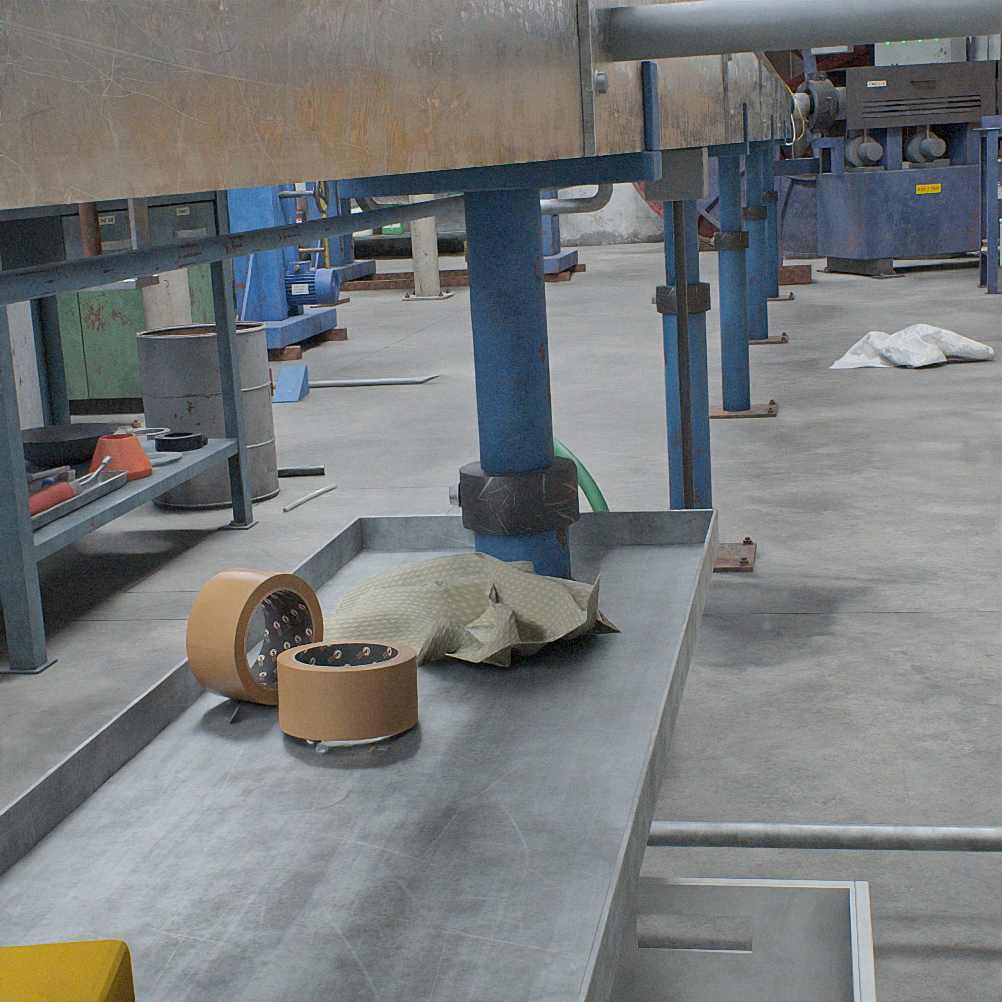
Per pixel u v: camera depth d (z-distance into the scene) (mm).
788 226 12555
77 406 6514
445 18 704
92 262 907
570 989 838
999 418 5211
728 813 2277
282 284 8157
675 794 2354
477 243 1541
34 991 783
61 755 2665
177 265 1026
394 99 616
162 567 3897
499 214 1526
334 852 1021
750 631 3112
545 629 1387
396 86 619
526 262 1540
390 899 952
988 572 3426
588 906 928
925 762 2419
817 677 2825
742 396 5560
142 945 914
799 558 3629
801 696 2734
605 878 962
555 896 943
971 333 7387
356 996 844
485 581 1476
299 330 8137
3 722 2845
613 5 1286
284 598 1333
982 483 4280
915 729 2554
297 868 1001
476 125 762
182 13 412
